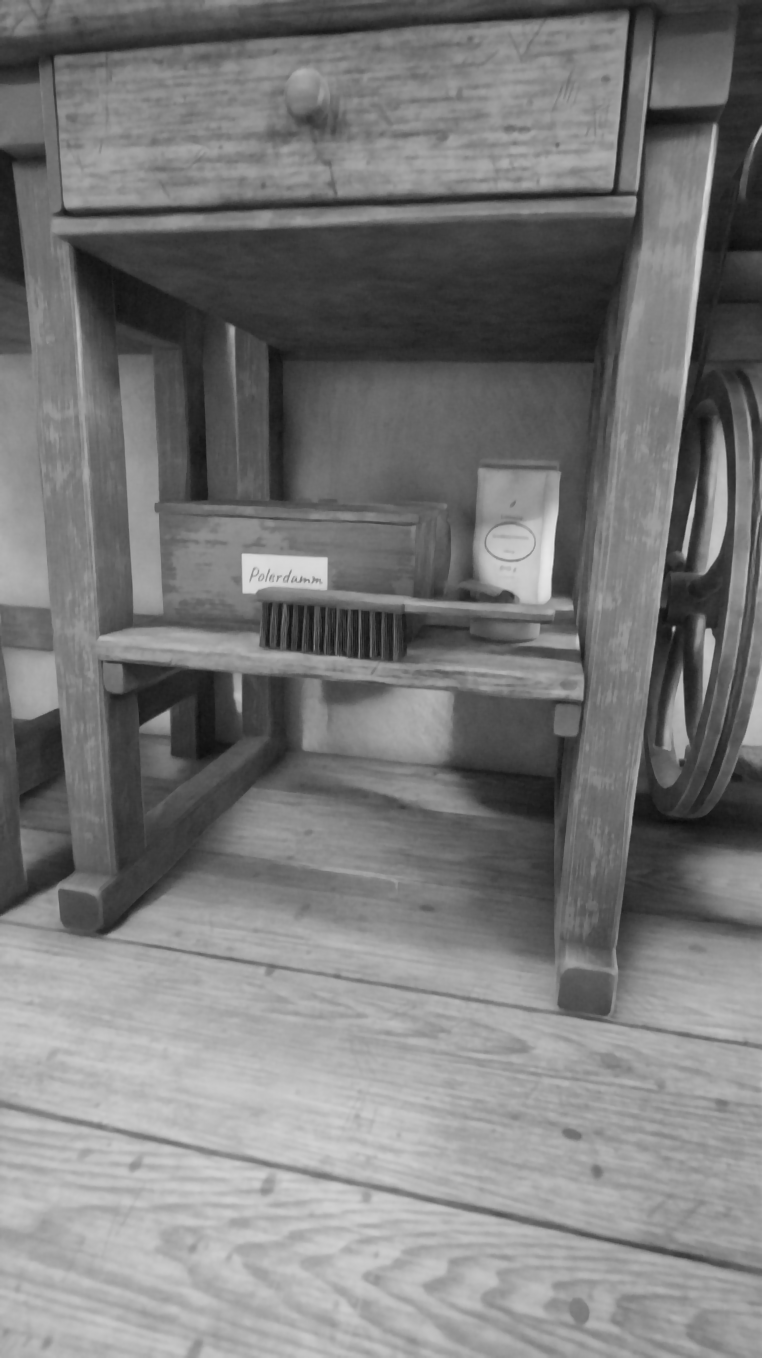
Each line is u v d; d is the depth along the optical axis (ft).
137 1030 2.186
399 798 3.851
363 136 1.815
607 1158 1.821
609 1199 1.716
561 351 3.517
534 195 1.799
